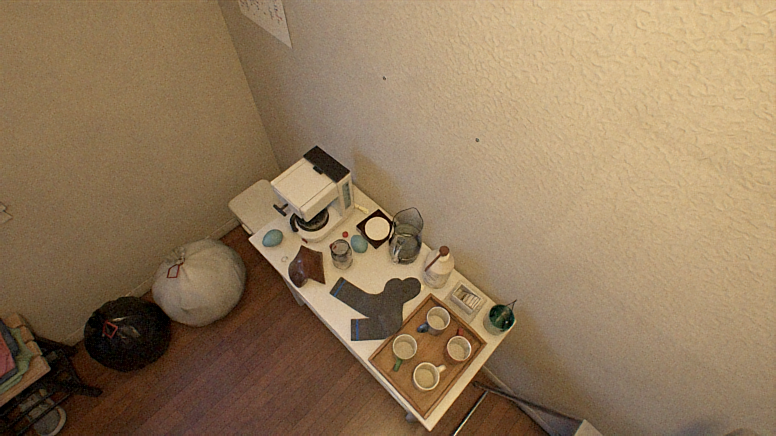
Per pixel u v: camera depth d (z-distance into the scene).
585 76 0.592
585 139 0.661
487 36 0.672
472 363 1.180
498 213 0.978
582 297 0.948
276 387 1.828
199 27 1.402
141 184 1.634
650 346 0.881
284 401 1.797
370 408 1.789
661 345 0.852
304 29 1.088
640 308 0.826
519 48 0.642
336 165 1.242
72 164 1.373
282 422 1.752
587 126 0.643
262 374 1.857
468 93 0.790
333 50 1.050
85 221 1.549
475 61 0.725
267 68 1.451
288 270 1.318
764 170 0.500
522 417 1.781
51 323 1.739
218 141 1.795
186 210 1.918
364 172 1.414
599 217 0.748
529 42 0.623
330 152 1.528
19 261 1.451
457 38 0.722
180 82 1.479
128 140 1.470
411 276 1.326
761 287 0.603
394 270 1.336
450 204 1.119
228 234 2.252
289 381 1.843
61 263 1.587
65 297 1.707
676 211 0.625
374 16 0.847
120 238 1.728
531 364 1.426
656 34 0.491
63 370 1.720
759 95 0.455
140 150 1.533
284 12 1.100
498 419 1.775
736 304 0.653
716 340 0.733
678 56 0.489
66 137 1.303
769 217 0.531
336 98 1.210
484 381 1.859
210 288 1.778
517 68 0.669
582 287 0.923
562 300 1.018
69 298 1.727
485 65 0.715
